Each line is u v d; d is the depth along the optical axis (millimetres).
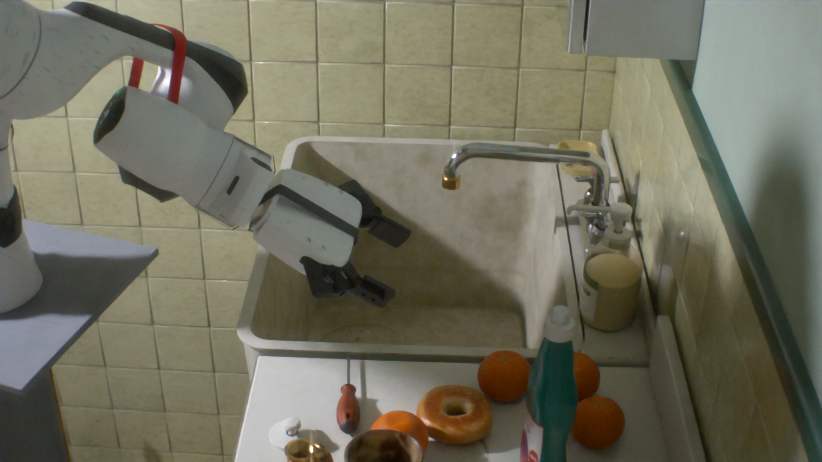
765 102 1024
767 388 961
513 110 1930
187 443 2345
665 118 1453
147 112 1157
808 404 850
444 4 1837
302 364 1410
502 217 1985
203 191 1179
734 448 1058
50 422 1608
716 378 1144
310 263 1211
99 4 1852
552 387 1144
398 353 1434
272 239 1207
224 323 2180
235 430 2321
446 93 1918
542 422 1160
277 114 1948
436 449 1281
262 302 1565
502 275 2039
